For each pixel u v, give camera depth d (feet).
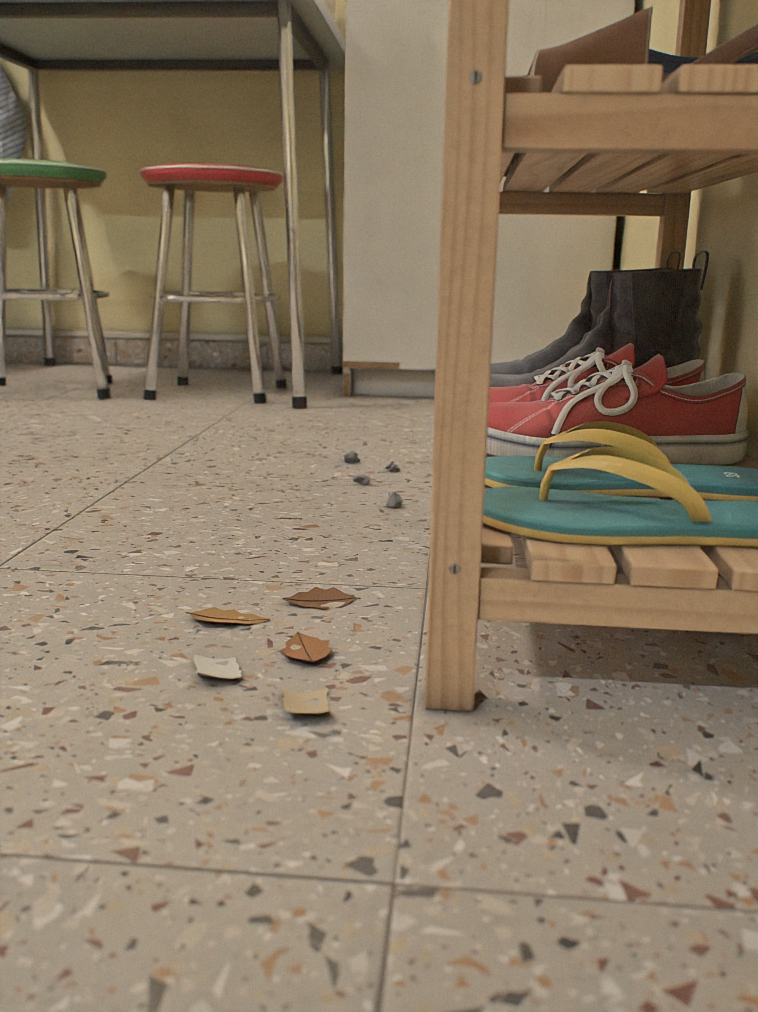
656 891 1.395
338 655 2.205
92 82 7.255
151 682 2.049
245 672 2.106
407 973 1.226
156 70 6.942
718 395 2.653
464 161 1.646
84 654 2.186
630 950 1.274
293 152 5.441
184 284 6.424
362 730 1.856
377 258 5.959
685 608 1.844
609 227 5.778
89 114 7.322
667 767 1.739
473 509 1.816
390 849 1.483
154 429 5.006
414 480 3.961
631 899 1.378
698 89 1.586
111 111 7.300
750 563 1.846
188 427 5.082
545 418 2.668
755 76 1.573
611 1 5.442
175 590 2.614
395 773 1.703
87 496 3.600
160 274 5.851
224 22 5.768
